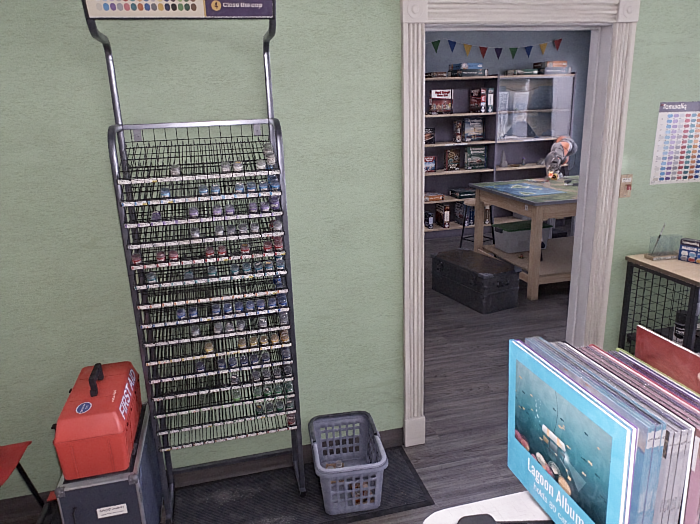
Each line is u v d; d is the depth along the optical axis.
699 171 2.901
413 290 2.653
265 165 1.985
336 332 2.626
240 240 2.156
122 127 2.131
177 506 2.487
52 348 2.318
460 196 7.048
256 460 2.696
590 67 2.735
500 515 0.883
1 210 2.133
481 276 4.490
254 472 2.703
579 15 2.490
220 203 2.332
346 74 2.321
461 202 7.218
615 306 3.002
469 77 6.641
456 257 5.007
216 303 2.297
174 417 2.336
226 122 2.220
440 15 2.335
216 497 2.535
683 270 2.640
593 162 2.783
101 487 1.944
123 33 2.077
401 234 2.576
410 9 2.282
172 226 2.308
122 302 2.340
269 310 2.134
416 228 2.577
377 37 2.313
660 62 2.676
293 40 2.234
